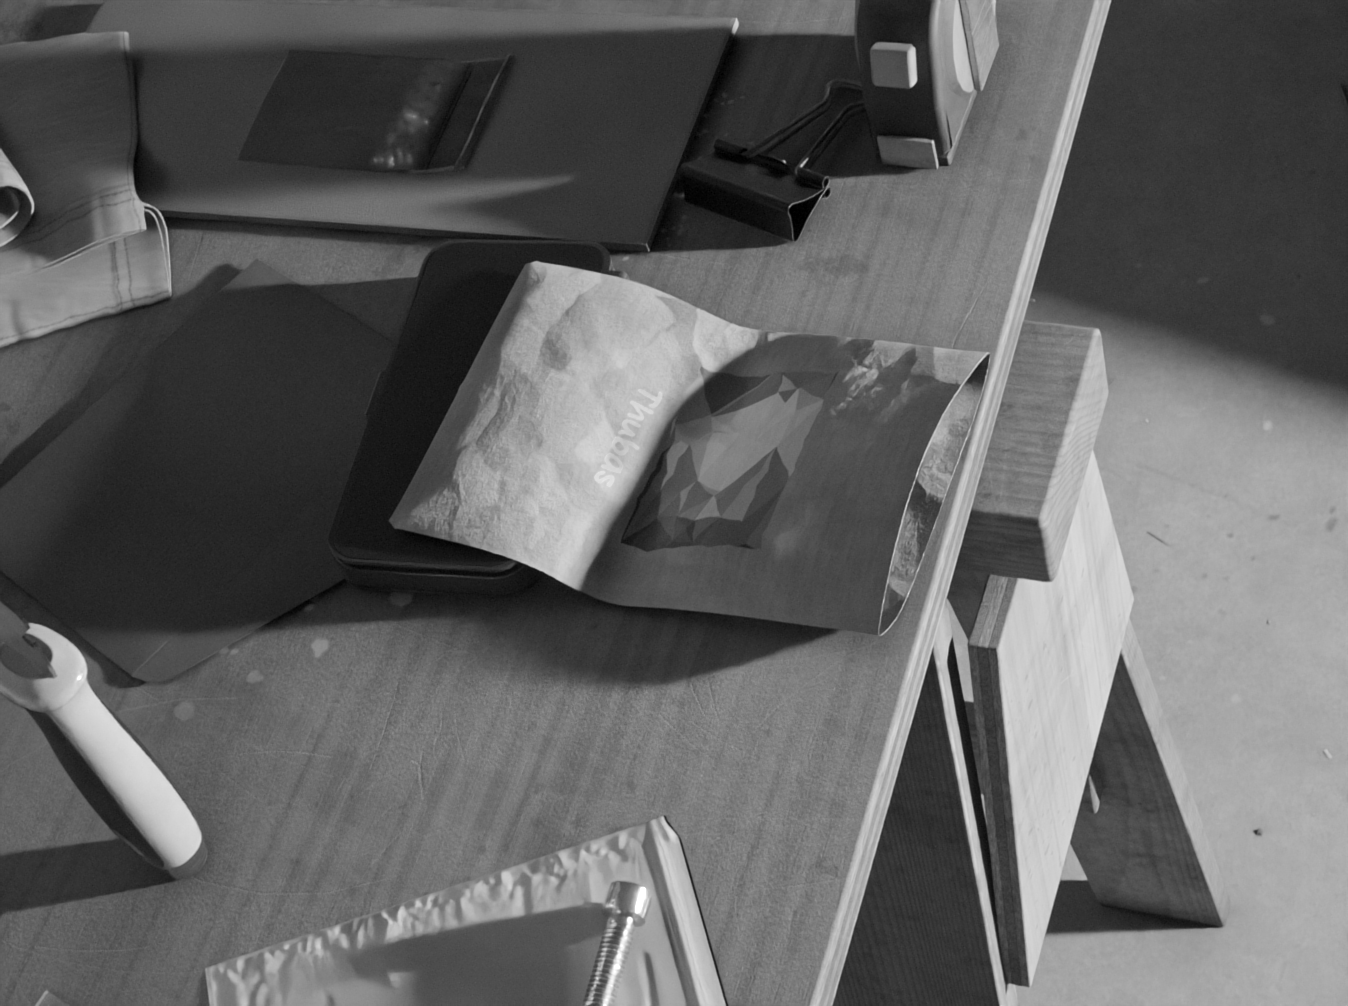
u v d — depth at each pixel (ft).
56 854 2.696
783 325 2.930
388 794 2.646
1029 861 3.207
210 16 3.520
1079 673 3.354
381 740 2.692
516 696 2.688
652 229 3.056
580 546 2.748
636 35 3.285
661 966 2.447
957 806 3.054
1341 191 6.059
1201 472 5.639
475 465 2.789
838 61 3.189
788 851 2.494
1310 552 5.440
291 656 2.792
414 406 2.898
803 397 2.795
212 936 2.586
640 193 3.100
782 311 2.944
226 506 2.944
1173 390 5.800
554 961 2.477
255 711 2.755
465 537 2.745
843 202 3.032
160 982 2.565
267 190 3.262
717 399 2.873
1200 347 5.860
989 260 2.920
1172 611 5.428
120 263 3.251
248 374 3.068
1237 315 5.894
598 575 2.741
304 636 2.805
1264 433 5.665
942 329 2.871
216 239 3.249
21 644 2.312
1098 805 4.351
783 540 2.661
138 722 2.783
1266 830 5.053
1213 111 6.319
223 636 2.825
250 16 3.499
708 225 3.060
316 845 2.627
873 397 2.756
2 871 2.698
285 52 3.431
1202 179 6.185
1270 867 5.001
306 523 2.902
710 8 3.308
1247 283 5.947
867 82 2.964
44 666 2.320
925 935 3.272
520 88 3.272
